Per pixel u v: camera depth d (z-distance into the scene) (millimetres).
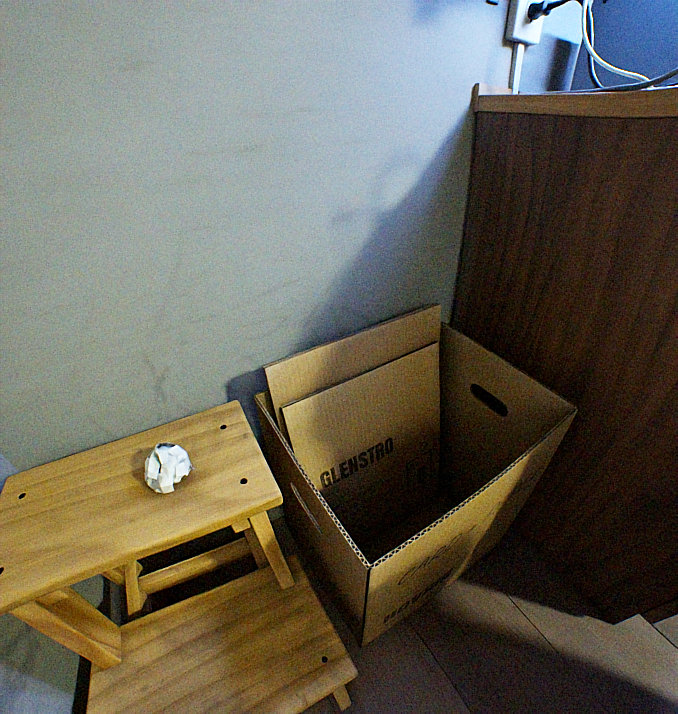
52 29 232
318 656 356
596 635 498
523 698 440
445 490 779
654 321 357
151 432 389
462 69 440
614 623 505
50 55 238
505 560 634
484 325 628
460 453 689
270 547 375
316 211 454
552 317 494
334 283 527
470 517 370
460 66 436
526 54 477
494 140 475
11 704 267
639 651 475
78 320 361
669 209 309
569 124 369
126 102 283
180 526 291
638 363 388
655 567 420
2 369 334
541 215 455
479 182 531
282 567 403
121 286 372
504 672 469
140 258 369
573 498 535
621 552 465
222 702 314
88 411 419
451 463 727
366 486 623
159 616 386
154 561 618
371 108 413
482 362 561
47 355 357
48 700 305
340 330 580
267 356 531
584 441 493
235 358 504
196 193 366
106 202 320
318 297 525
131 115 291
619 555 469
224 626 383
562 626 515
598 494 486
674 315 334
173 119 313
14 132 250
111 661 330
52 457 417
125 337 403
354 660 500
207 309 445
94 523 285
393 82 406
